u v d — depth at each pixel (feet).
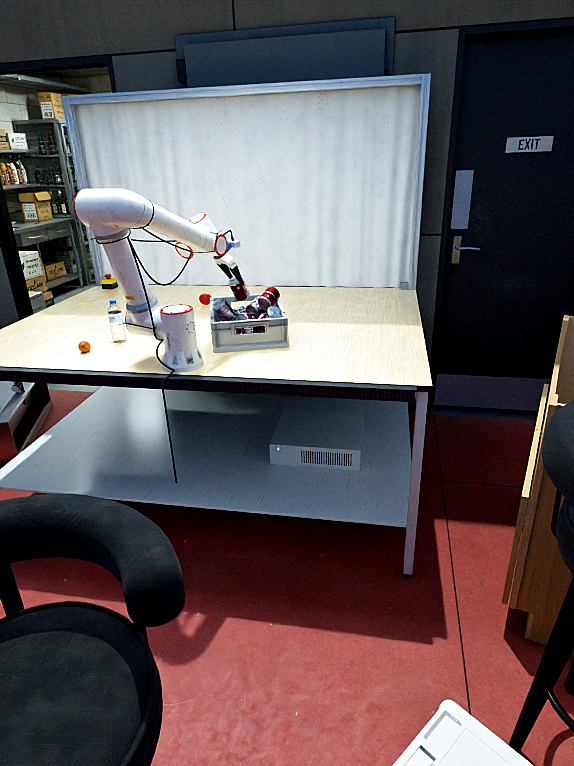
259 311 7.088
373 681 5.252
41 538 2.823
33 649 2.769
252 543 7.181
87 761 2.248
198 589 6.447
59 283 20.531
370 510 6.594
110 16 8.769
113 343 6.932
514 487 8.168
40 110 21.756
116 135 9.087
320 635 5.774
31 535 2.808
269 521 7.601
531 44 7.967
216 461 7.774
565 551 3.579
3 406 9.436
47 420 10.817
